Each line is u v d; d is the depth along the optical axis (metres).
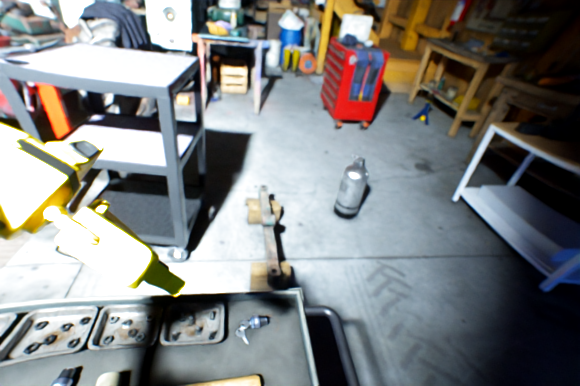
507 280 2.068
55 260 1.857
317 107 4.365
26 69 1.295
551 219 2.230
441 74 4.638
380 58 3.294
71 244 0.245
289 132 3.619
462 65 4.441
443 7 4.896
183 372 0.644
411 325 1.727
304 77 5.508
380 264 2.074
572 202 2.916
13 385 0.622
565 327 1.848
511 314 1.858
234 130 3.522
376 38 5.593
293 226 2.298
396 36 6.228
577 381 1.633
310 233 2.254
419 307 1.828
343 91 3.530
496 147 3.109
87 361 0.647
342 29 3.735
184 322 0.729
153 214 1.968
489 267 2.147
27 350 0.652
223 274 1.886
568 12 3.274
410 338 1.663
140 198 2.084
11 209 0.271
